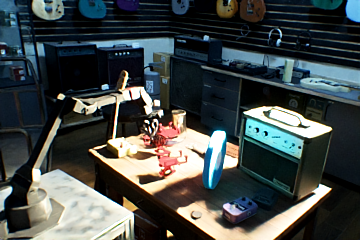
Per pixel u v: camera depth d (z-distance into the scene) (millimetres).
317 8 3151
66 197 1165
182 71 4194
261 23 3632
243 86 3396
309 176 1213
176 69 4268
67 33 3710
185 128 1804
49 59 3469
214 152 1191
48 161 2386
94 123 3929
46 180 1264
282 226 1098
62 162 2970
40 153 996
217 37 4138
